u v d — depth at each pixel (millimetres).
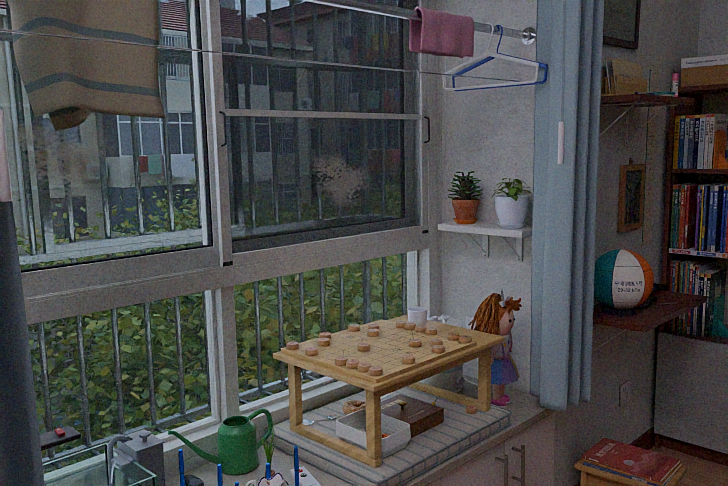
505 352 2211
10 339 993
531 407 2229
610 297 2247
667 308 2375
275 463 1870
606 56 2208
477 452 1948
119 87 1211
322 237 2135
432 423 1972
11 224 943
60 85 1102
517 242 2315
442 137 2495
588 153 2012
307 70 2031
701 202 2679
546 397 2065
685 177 2857
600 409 2559
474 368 2517
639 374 2795
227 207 1863
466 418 2038
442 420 2006
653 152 2692
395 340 2003
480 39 2331
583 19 1919
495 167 2348
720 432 2710
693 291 2765
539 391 2149
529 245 2289
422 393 2246
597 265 2283
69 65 1128
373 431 1722
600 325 2497
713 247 2666
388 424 1914
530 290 2307
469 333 2105
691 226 2761
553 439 2300
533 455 2212
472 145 2405
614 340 2595
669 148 2735
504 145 2312
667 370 2827
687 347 2759
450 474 1888
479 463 1988
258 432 2007
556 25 1909
